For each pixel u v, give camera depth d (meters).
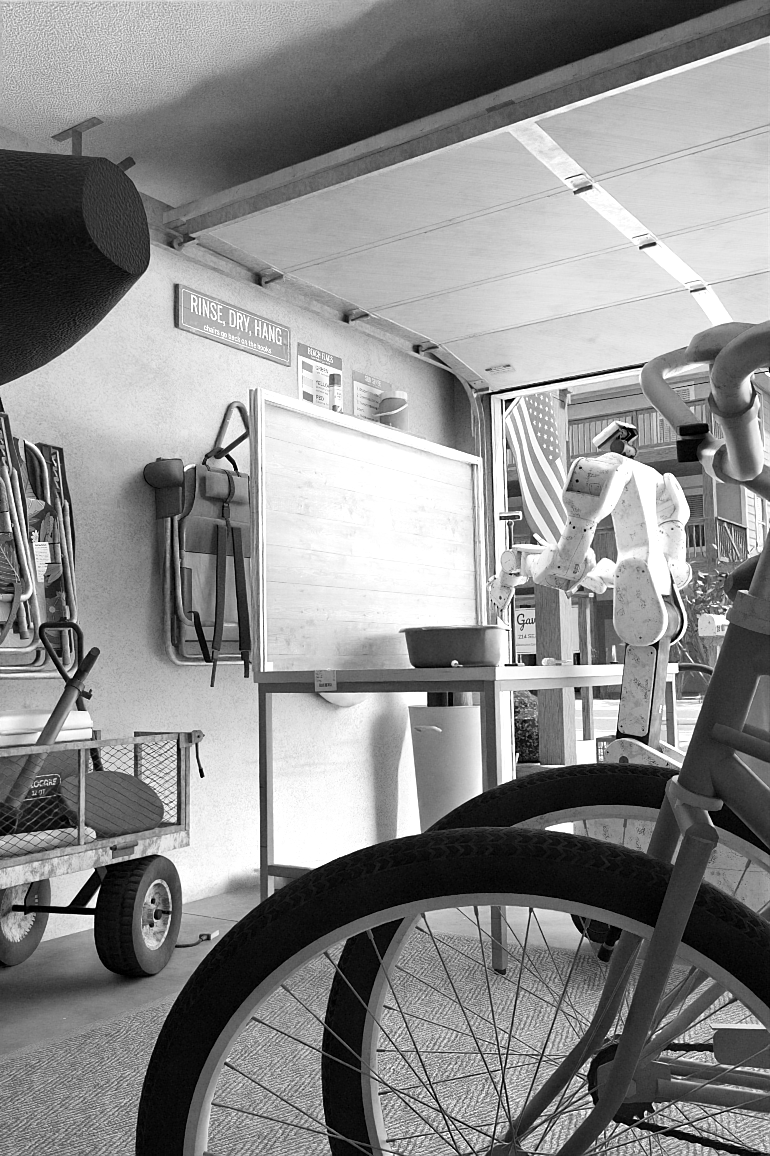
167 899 2.865
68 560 3.123
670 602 3.232
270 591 3.273
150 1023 2.365
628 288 4.073
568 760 7.483
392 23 2.734
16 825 2.406
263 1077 2.037
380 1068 2.071
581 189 3.184
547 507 6.385
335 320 4.247
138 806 2.821
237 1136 1.780
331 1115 1.171
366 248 3.632
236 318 4.000
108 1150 1.738
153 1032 2.305
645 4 2.677
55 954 2.990
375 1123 1.170
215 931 3.148
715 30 2.448
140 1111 0.939
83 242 0.146
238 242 3.585
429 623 4.035
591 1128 0.842
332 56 2.876
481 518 4.377
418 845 0.870
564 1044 2.182
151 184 3.606
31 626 2.929
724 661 0.817
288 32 2.764
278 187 3.194
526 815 1.209
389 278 3.918
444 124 2.847
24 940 2.899
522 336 4.583
